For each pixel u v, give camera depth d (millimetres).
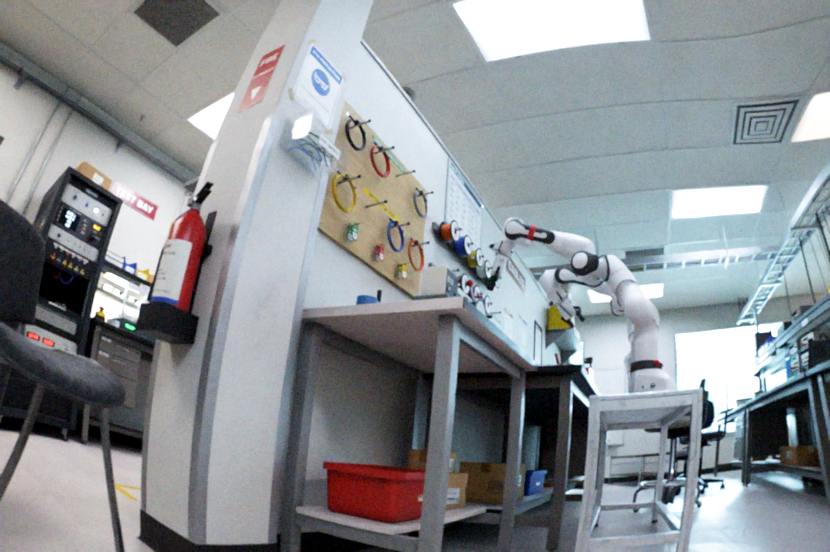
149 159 3659
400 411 1980
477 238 3035
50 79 2585
